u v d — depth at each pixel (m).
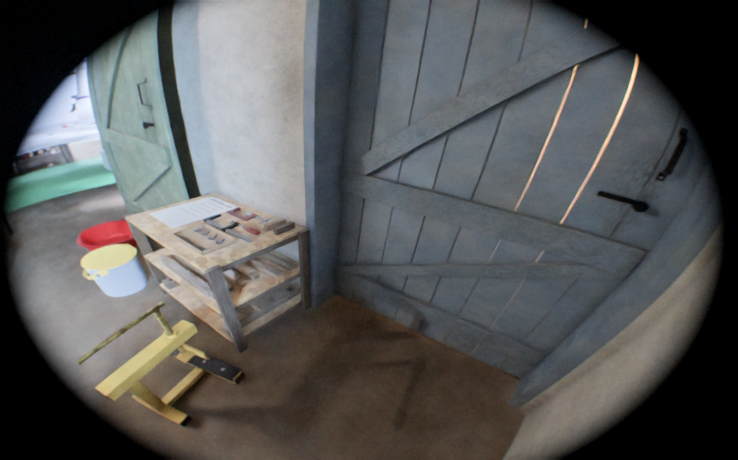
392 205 1.055
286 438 0.902
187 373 1.095
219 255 0.971
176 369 1.105
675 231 0.582
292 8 0.724
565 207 0.761
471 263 1.020
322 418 0.983
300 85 0.852
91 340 1.168
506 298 1.011
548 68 0.603
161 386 1.025
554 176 0.739
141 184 1.622
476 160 0.833
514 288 0.973
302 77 0.833
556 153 0.709
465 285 1.083
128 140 1.429
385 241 1.198
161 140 1.219
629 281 0.708
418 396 1.088
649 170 0.607
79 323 1.243
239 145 1.165
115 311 1.348
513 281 0.963
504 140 0.763
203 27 0.941
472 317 1.143
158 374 1.072
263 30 0.815
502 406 1.054
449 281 1.116
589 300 0.843
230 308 1.039
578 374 0.815
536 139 0.718
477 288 1.060
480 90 0.711
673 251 0.547
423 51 0.751
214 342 1.253
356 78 0.902
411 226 1.083
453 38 0.692
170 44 1.094
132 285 1.454
